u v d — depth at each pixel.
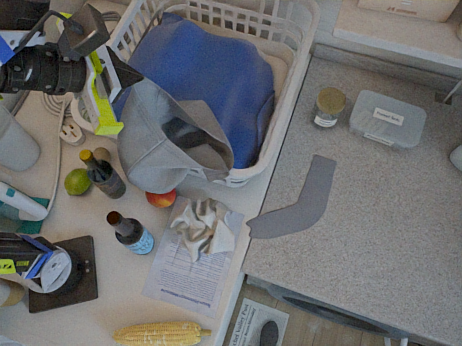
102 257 0.832
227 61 0.838
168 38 0.844
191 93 0.819
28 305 0.794
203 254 0.830
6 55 0.383
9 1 0.374
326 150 0.926
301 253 0.827
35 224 0.856
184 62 0.846
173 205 0.877
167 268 0.819
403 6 0.558
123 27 0.846
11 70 0.403
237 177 0.697
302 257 0.823
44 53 0.438
